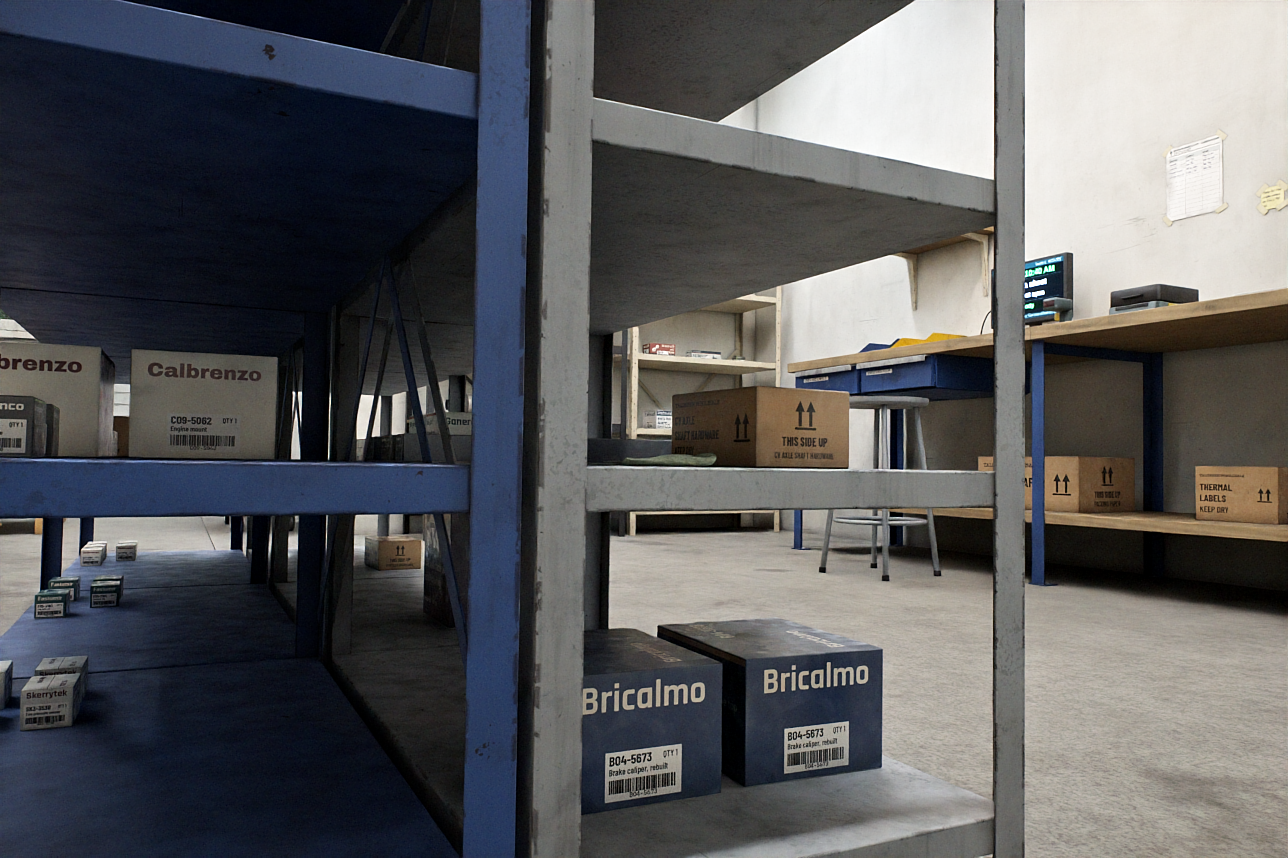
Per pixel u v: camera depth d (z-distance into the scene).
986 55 4.437
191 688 1.221
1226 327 2.926
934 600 2.837
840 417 0.960
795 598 2.836
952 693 1.670
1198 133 3.498
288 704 1.149
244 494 0.549
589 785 0.802
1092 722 1.491
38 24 0.509
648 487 0.669
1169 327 2.944
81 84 0.569
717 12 1.004
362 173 0.738
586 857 0.716
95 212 0.868
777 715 0.890
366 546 2.668
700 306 1.336
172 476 0.533
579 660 0.639
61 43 0.514
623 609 2.574
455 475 0.606
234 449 1.064
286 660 1.399
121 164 0.724
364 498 0.580
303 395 1.432
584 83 0.651
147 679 1.267
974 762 1.280
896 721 1.480
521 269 0.627
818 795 0.859
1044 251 4.107
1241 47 3.365
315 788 0.858
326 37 1.078
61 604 1.737
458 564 1.691
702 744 0.850
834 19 1.016
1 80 0.565
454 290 1.239
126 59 0.532
